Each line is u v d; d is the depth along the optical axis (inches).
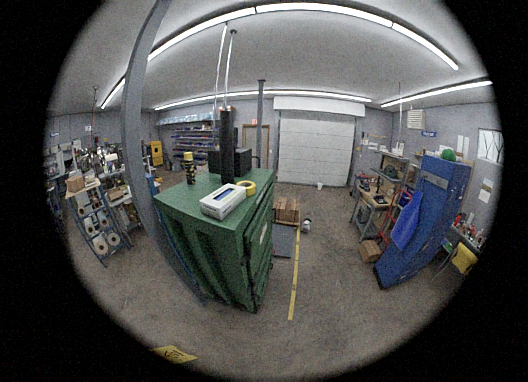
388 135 142.80
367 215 79.14
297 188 168.09
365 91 93.18
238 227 19.15
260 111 106.52
